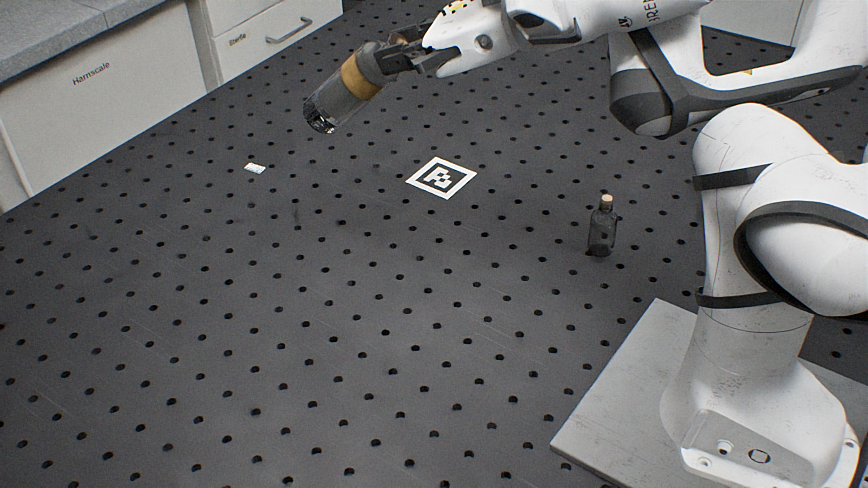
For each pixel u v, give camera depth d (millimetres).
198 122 1581
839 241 688
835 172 734
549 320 1161
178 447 1021
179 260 1284
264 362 1121
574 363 1101
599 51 1735
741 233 779
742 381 886
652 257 1252
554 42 841
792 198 729
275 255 1285
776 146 771
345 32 1841
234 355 1132
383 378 1093
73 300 1224
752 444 918
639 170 1418
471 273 1239
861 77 1621
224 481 982
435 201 1373
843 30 850
